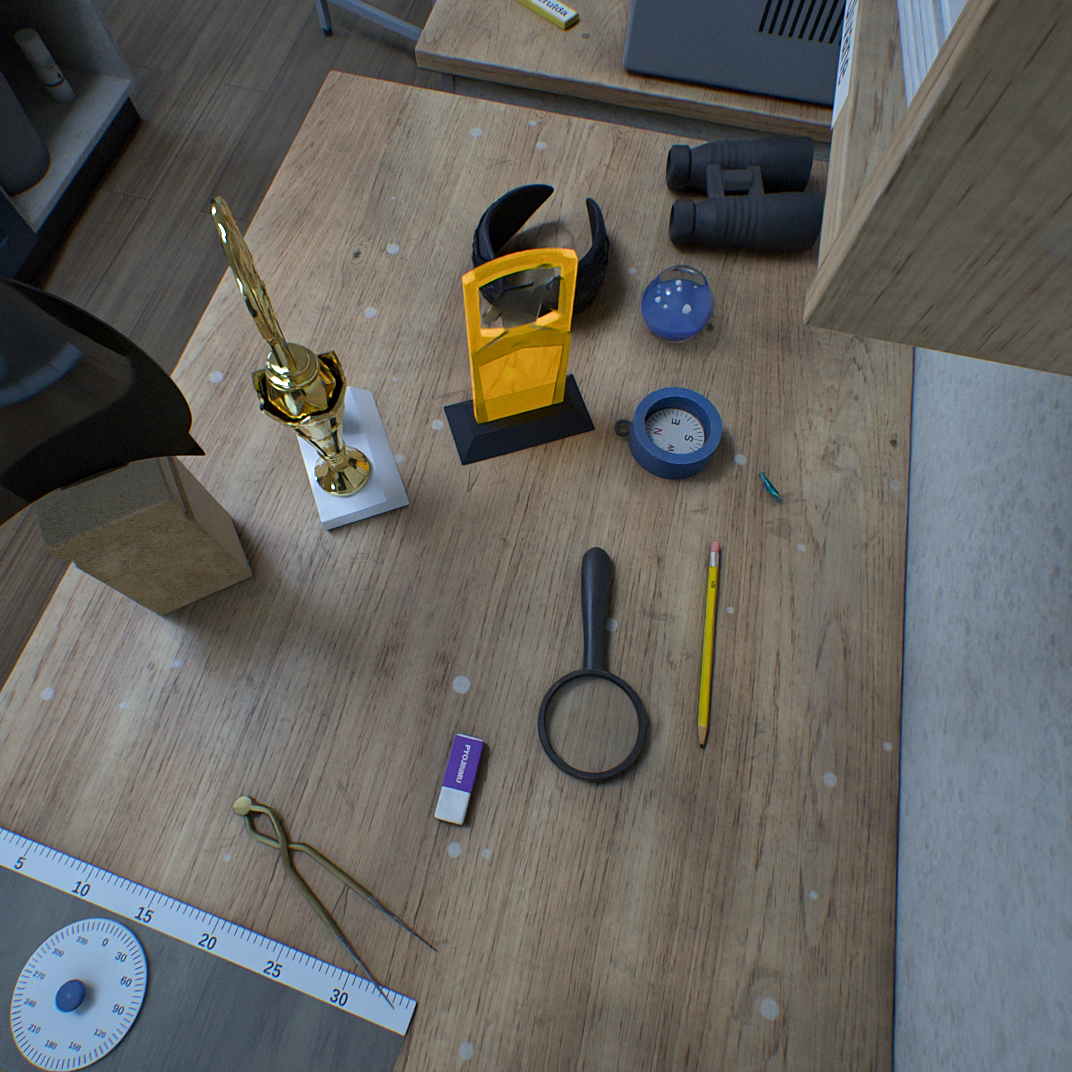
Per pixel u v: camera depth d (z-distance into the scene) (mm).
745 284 722
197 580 551
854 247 153
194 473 626
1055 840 377
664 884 506
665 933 495
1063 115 121
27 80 1818
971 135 127
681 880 508
